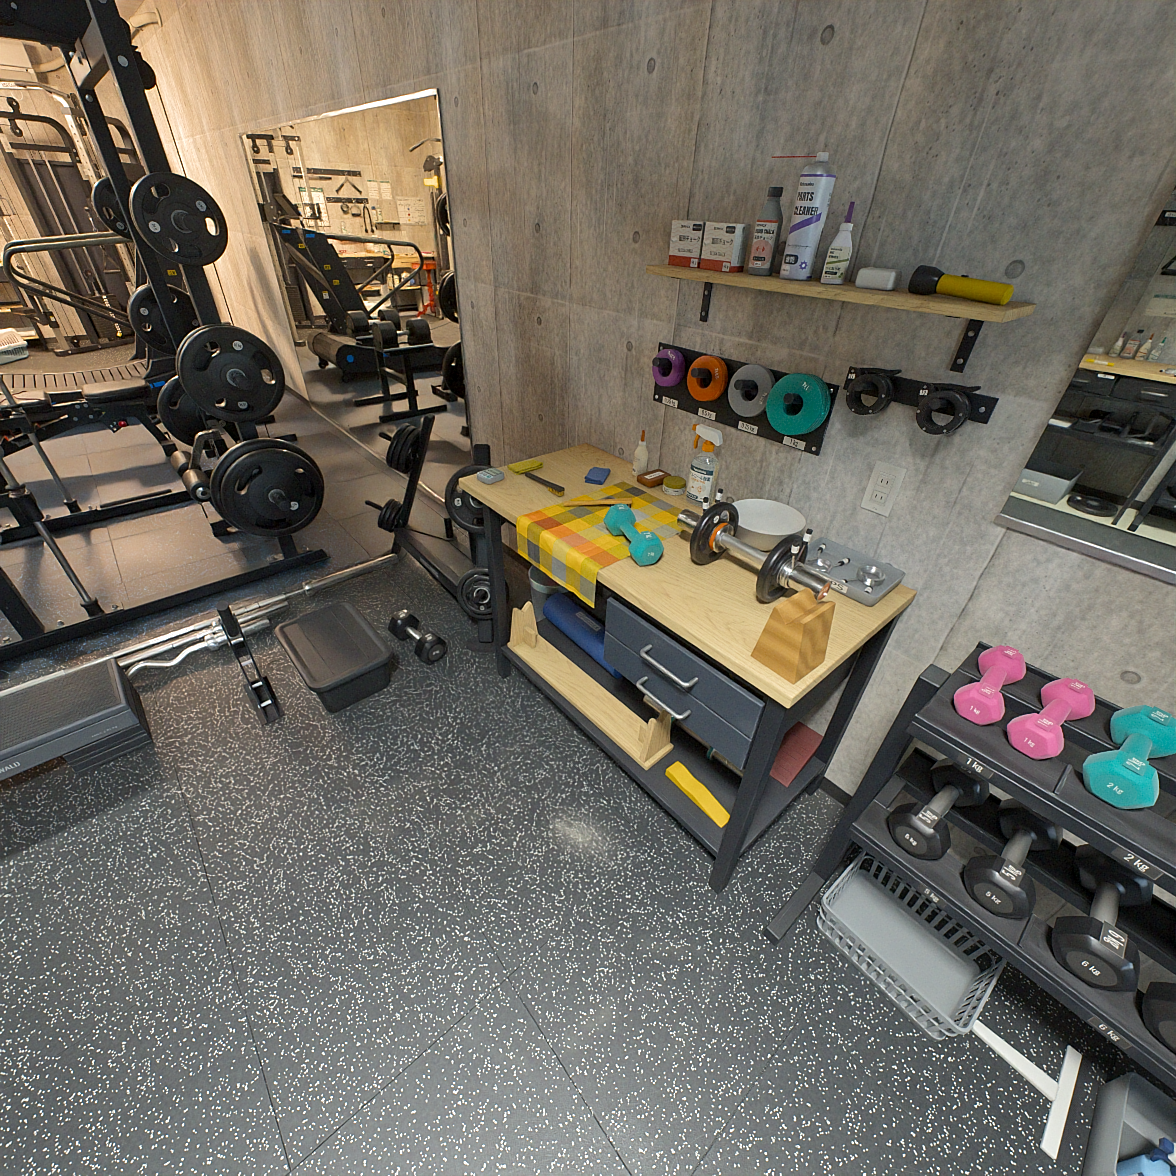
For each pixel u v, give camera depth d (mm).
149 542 2841
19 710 1656
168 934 1347
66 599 2429
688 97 1270
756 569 1323
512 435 2386
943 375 1084
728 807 1490
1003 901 969
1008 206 924
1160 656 985
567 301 1821
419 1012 1233
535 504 1574
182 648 2190
